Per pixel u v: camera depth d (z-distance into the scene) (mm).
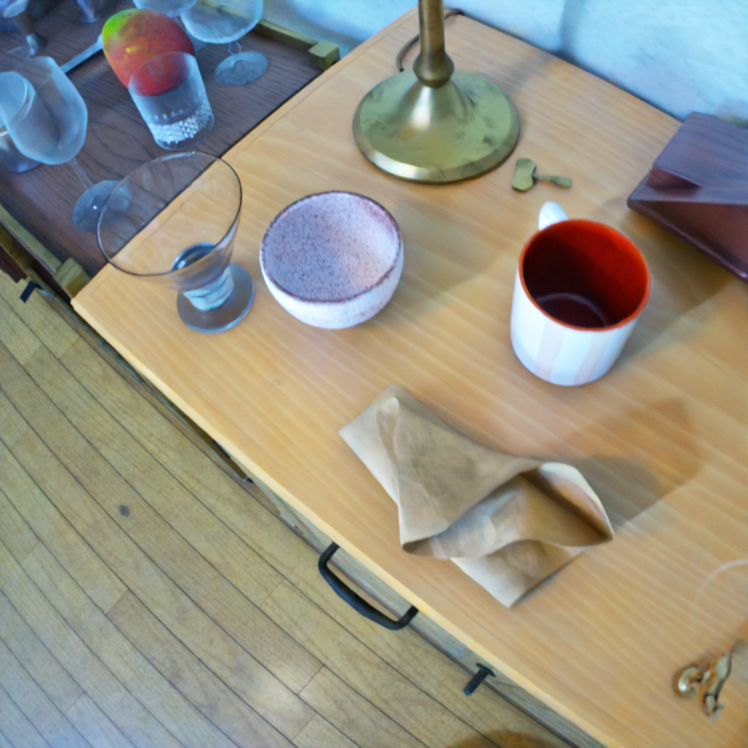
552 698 391
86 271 700
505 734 1180
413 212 544
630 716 380
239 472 1301
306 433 476
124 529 1404
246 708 1237
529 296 407
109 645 1302
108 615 1329
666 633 399
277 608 1317
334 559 1190
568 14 581
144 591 1347
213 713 1235
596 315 489
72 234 725
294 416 482
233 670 1270
